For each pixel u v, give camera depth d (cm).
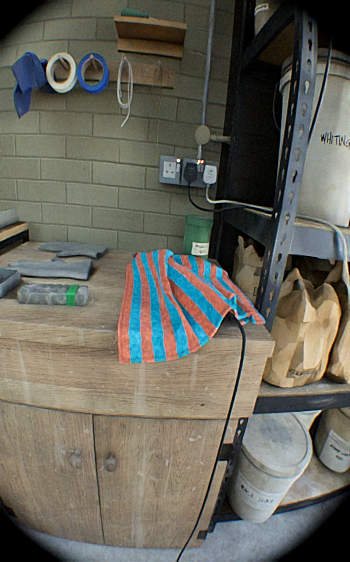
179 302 51.4
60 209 93.1
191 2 74.2
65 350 45.5
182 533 70.0
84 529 67.4
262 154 91.3
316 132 53.9
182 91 83.4
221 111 86.1
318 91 51.1
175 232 98.5
